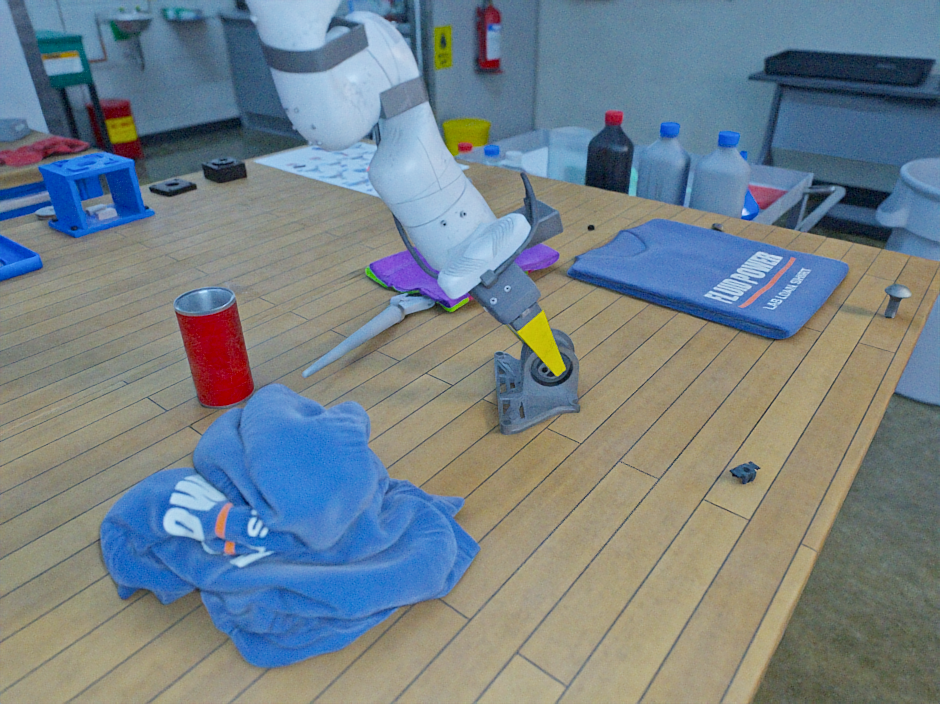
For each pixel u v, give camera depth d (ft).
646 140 15.443
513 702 1.435
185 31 17.112
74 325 2.895
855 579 5.352
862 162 12.890
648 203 4.250
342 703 1.435
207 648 1.550
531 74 16.426
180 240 3.743
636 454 2.138
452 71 14.210
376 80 1.601
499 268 1.803
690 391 2.441
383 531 1.625
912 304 3.029
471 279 1.804
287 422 1.500
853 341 2.746
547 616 1.620
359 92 1.583
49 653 1.540
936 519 5.910
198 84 17.822
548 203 4.260
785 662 4.733
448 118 14.591
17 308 3.036
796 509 1.925
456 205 1.832
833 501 1.952
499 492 1.991
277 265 3.438
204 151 16.929
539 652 1.537
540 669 1.500
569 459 2.118
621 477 2.045
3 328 2.875
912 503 6.081
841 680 4.614
